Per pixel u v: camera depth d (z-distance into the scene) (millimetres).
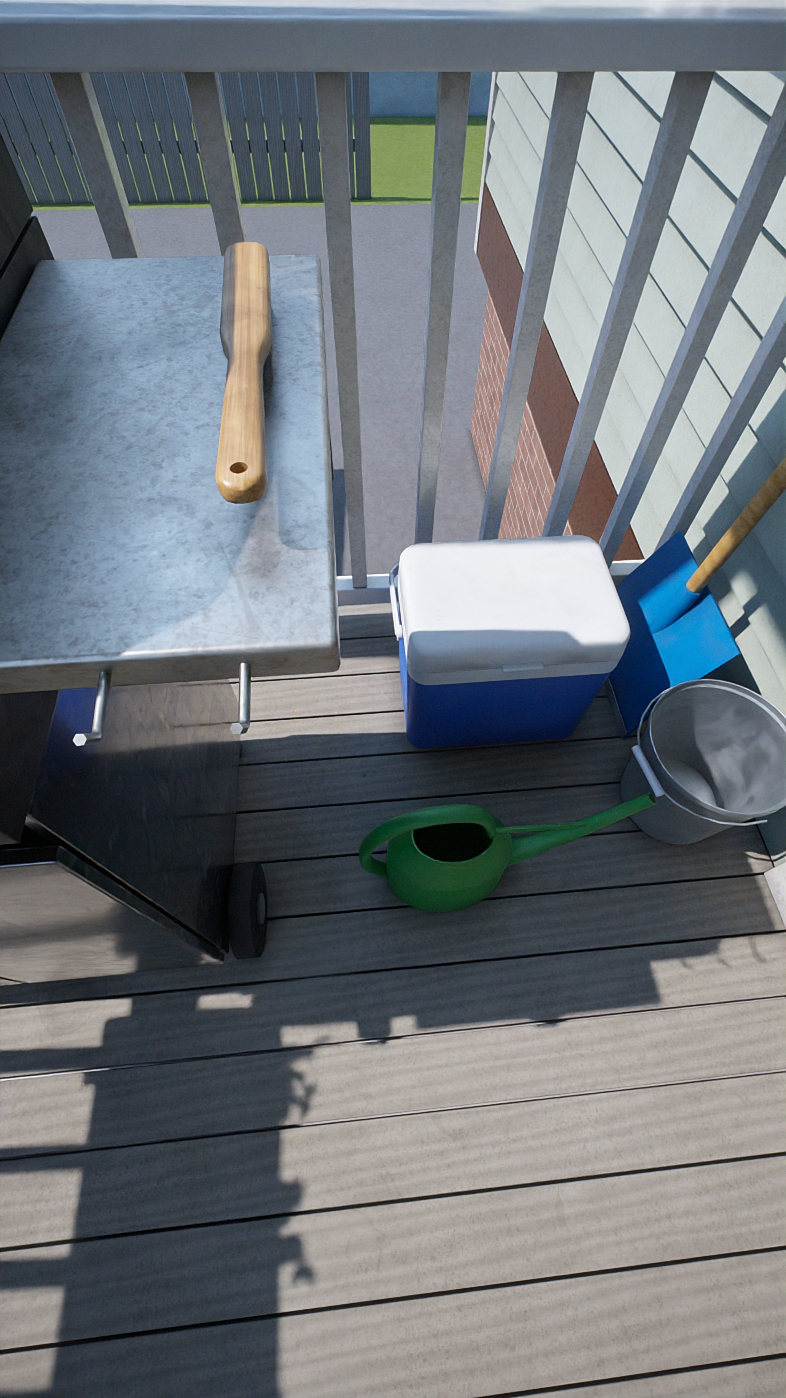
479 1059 936
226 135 651
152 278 453
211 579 294
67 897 518
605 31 586
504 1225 832
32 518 314
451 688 1018
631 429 1555
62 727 460
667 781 957
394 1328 776
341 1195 846
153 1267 803
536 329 851
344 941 1024
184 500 323
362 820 1138
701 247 1200
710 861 1109
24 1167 856
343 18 565
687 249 1269
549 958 1015
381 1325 778
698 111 666
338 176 685
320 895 1064
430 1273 805
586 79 635
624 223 1508
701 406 1244
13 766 393
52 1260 804
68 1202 837
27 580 291
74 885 490
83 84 604
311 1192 847
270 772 1188
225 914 913
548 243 762
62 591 288
